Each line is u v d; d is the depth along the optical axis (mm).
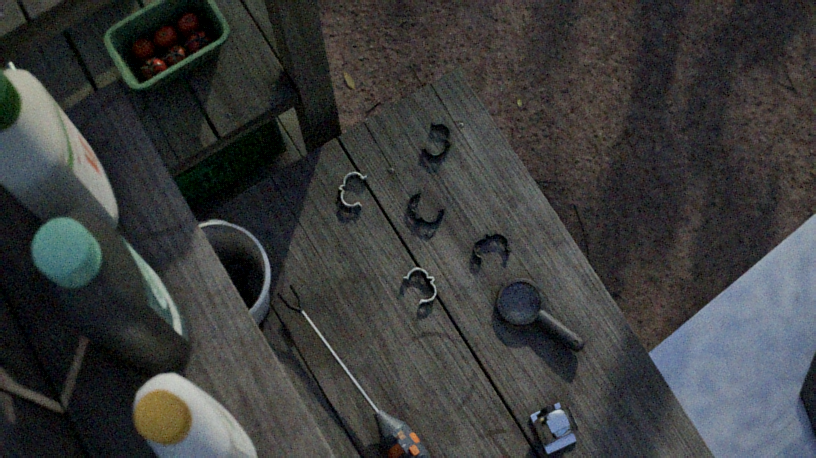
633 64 2451
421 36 2469
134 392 954
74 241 728
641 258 2341
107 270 766
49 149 811
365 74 2447
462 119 1484
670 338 1488
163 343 873
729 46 2463
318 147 1582
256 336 966
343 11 2485
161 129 1376
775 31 2473
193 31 1379
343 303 1423
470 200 1456
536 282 1429
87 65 1399
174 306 924
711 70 2448
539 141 2407
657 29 2473
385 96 2433
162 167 1005
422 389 1395
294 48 1272
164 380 800
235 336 966
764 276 1508
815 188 2379
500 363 1403
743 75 2445
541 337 1411
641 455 1373
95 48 1405
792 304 1498
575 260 1436
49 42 1407
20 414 808
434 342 1410
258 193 1459
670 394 1392
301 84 1368
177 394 782
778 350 1482
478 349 1408
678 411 1387
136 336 815
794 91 2436
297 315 1419
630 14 2482
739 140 2407
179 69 1341
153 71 1362
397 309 1421
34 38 978
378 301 1423
